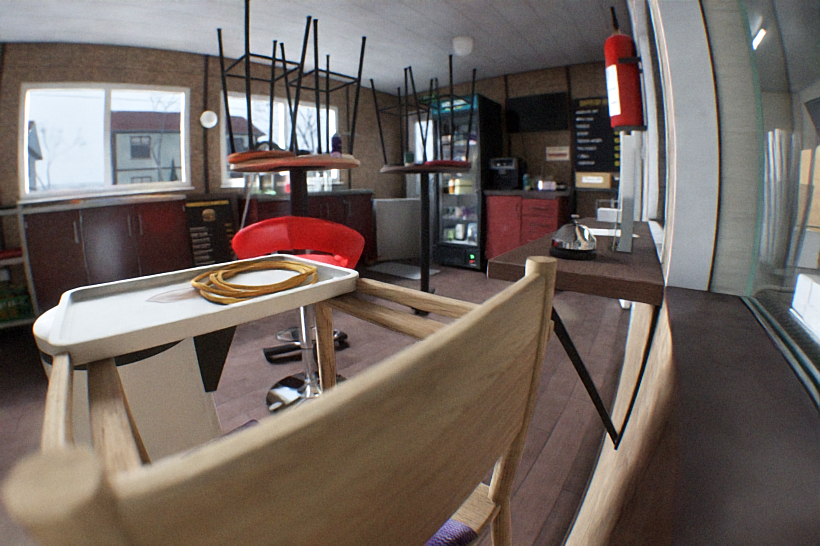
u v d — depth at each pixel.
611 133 2.723
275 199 2.923
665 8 0.225
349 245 1.131
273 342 1.910
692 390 0.115
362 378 0.120
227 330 0.617
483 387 0.182
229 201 2.981
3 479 0.573
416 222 4.213
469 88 3.823
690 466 0.074
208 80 2.726
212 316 0.337
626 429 0.346
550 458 0.883
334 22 2.320
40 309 1.595
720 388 0.108
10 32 1.341
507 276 0.470
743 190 0.208
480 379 0.177
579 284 0.392
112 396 0.206
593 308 2.152
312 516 0.094
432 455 0.149
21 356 1.378
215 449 0.079
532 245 0.599
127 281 0.457
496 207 3.168
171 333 0.305
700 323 0.183
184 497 0.063
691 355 0.146
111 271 1.960
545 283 0.255
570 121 3.018
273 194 2.835
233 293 0.426
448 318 2.219
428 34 2.548
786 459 0.051
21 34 1.425
